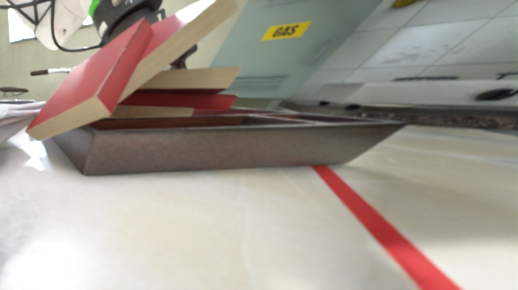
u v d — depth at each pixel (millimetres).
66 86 233
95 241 108
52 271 90
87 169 178
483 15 553
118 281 85
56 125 192
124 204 141
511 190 152
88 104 149
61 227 119
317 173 185
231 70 191
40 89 1663
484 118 388
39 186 168
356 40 688
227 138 165
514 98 419
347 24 586
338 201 141
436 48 615
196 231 114
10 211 135
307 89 810
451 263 92
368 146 187
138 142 161
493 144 263
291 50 672
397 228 114
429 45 619
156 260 95
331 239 107
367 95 524
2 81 1895
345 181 170
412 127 370
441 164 202
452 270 88
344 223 119
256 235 110
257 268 90
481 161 208
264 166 196
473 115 407
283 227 116
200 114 350
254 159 187
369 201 140
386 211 129
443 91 460
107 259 96
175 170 189
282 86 727
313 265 92
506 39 552
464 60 599
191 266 92
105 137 155
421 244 103
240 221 122
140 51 183
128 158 173
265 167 197
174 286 83
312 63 660
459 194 148
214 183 169
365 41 679
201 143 167
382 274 87
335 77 754
